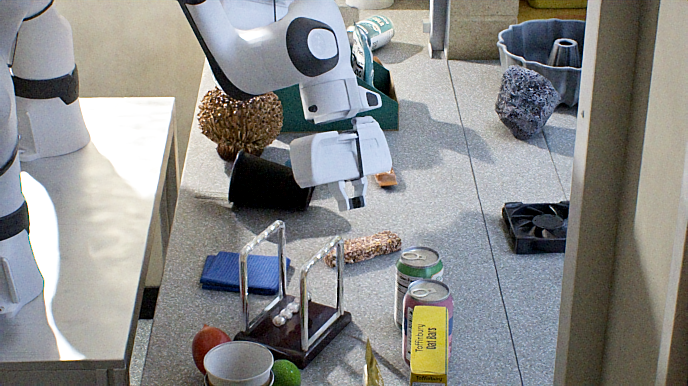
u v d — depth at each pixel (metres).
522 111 2.395
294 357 1.785
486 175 2.304
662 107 1.030
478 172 2.314
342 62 2.024
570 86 2.512
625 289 1.158
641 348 1.101
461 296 1.953
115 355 1.834
